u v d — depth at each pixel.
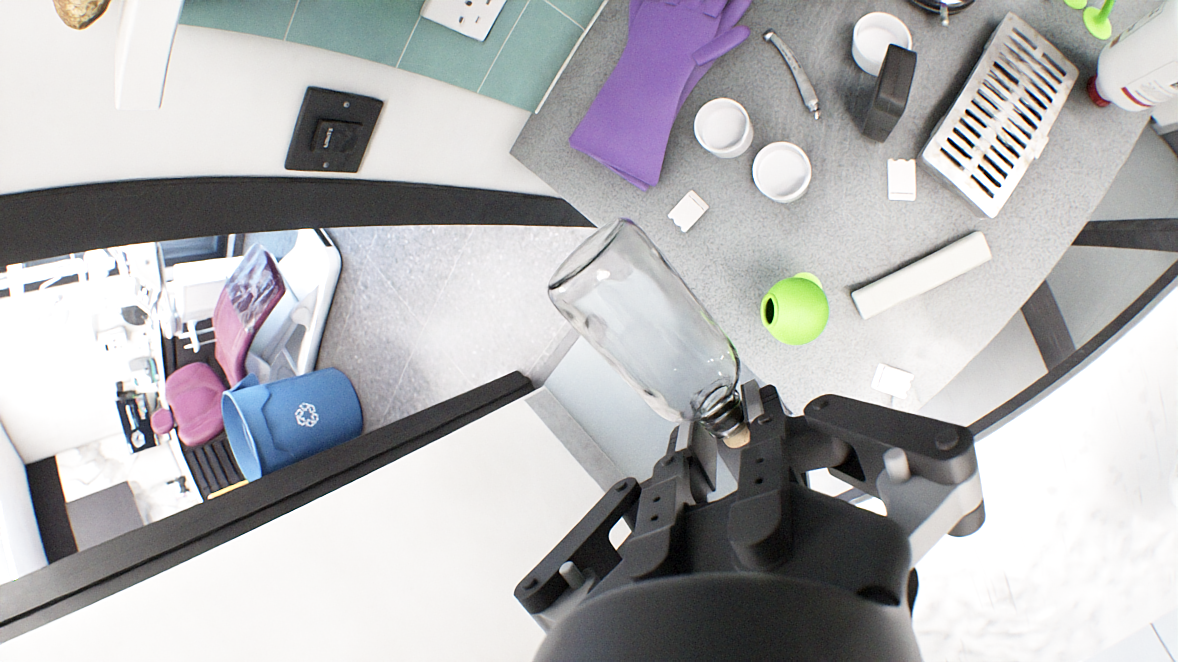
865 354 0.406
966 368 0.751
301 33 0.269
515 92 0.501
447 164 0.528
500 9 0.375
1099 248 0.645
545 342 1.771
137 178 0.249
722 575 0.055
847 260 0.398
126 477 3.184
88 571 0.519
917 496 0.072
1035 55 0.207
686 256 0.495
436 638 0.882
